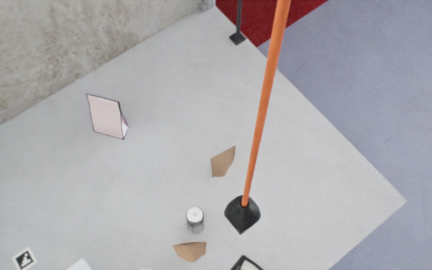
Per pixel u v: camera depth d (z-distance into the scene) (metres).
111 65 2.115
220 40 2.175
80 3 1.759
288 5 0.241
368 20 3.174
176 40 2.176
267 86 0.310
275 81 2.073
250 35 3.121
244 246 1.747
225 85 2.065
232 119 1.988
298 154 1.914
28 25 1.679
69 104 2.025
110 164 1.898
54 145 1.937
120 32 2.030
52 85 2.004
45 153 1.921
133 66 2.112
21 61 1.787
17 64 1.785
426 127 2.807
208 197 1.833
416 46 3.075
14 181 1.867
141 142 1.942
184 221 1.791
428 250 2.479
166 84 2.068
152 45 2.164
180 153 1.919
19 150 1.928
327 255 1.731
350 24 3.159
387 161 2.709
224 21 2.226
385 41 3.094
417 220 2.552
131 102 2.028
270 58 0.283
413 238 2.508
